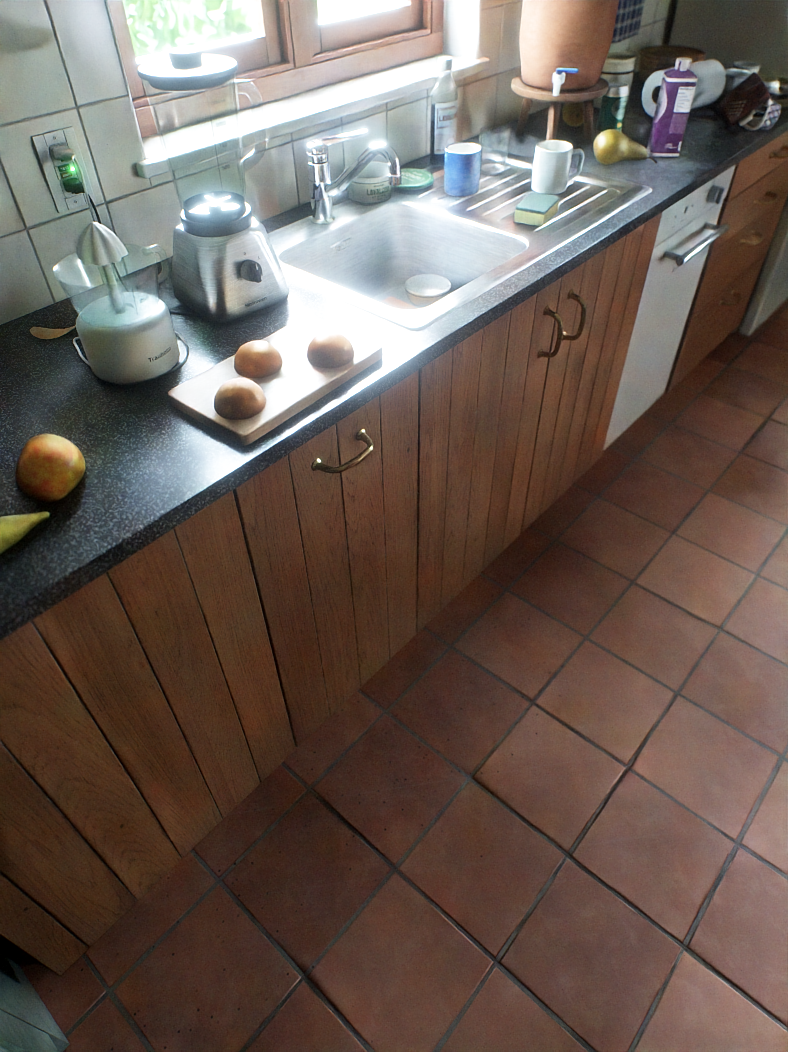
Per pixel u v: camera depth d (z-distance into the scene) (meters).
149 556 0.893
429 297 1.530
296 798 1.511
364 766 1.561
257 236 1.145
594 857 1.415
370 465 1.188
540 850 1.426
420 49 1.770
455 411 1.326
